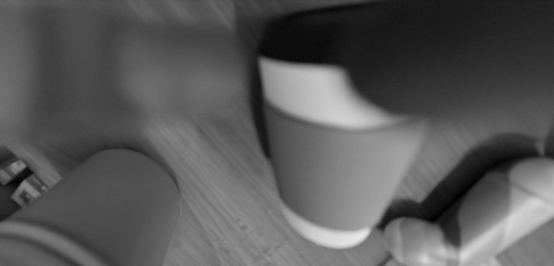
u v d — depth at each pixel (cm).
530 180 10.1
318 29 6.2
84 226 10.1
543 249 12.7
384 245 14.8
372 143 6.7
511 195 10.4
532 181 10.0
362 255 15.5
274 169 10.8
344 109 6.5
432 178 12.7
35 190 121.5
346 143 7.0
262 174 15.1
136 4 13.1
